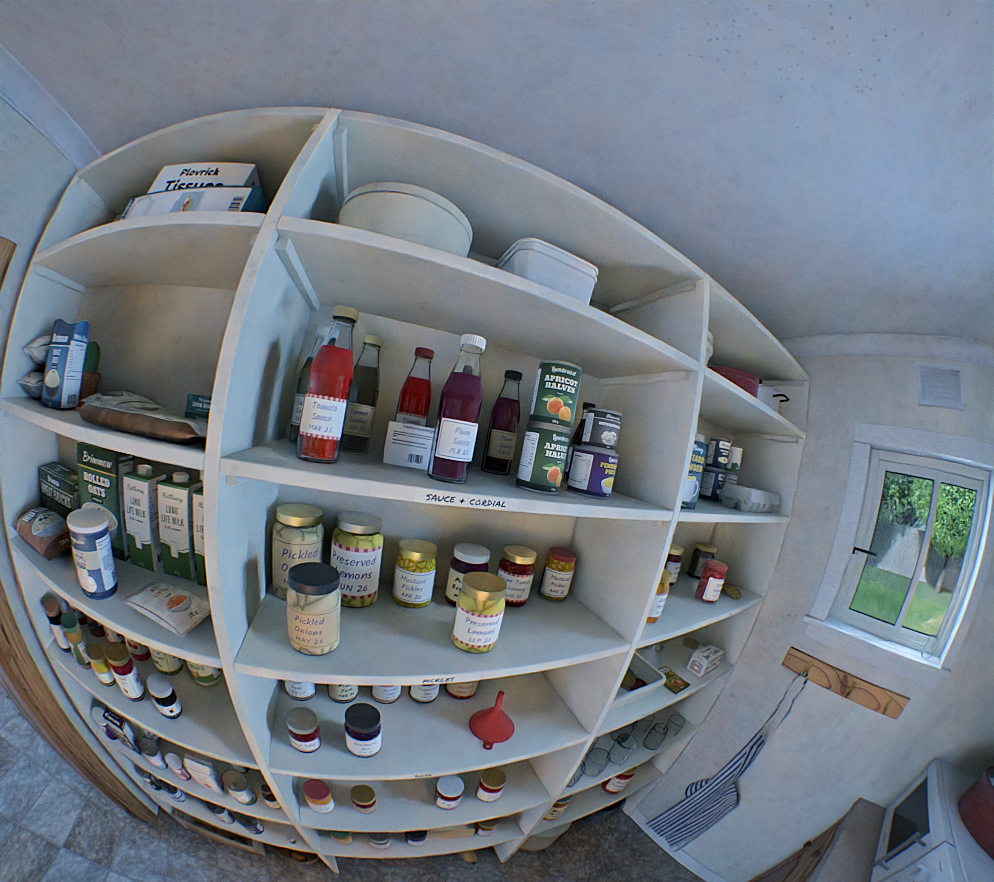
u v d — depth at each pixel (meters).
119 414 0.234
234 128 0.220
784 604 0.794
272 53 0.134
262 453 0.365
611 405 0.784
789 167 0.273
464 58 0.252
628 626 0.601
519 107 0.358
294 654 0.373
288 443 0.497
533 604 0.711
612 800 0.795
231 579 0.333
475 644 0.487
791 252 0.486
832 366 0.745
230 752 0.302
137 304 0.381
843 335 0.664
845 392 0.700
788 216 0.390
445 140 0.329
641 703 0.712
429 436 0.520
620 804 0.907
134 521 0.364
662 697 0.734
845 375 0.699
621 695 0.677
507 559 0.684
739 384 0.725
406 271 0.388
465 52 0.239
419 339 0.642
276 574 0.489
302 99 0.295
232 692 0.301
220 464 0.290
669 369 0.589
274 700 0.474
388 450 0.504
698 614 0.728
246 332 0.298
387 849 0.474
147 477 0.384
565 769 0.621
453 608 0.632
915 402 0.440
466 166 0.384
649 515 0.537
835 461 0.726
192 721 0.313
